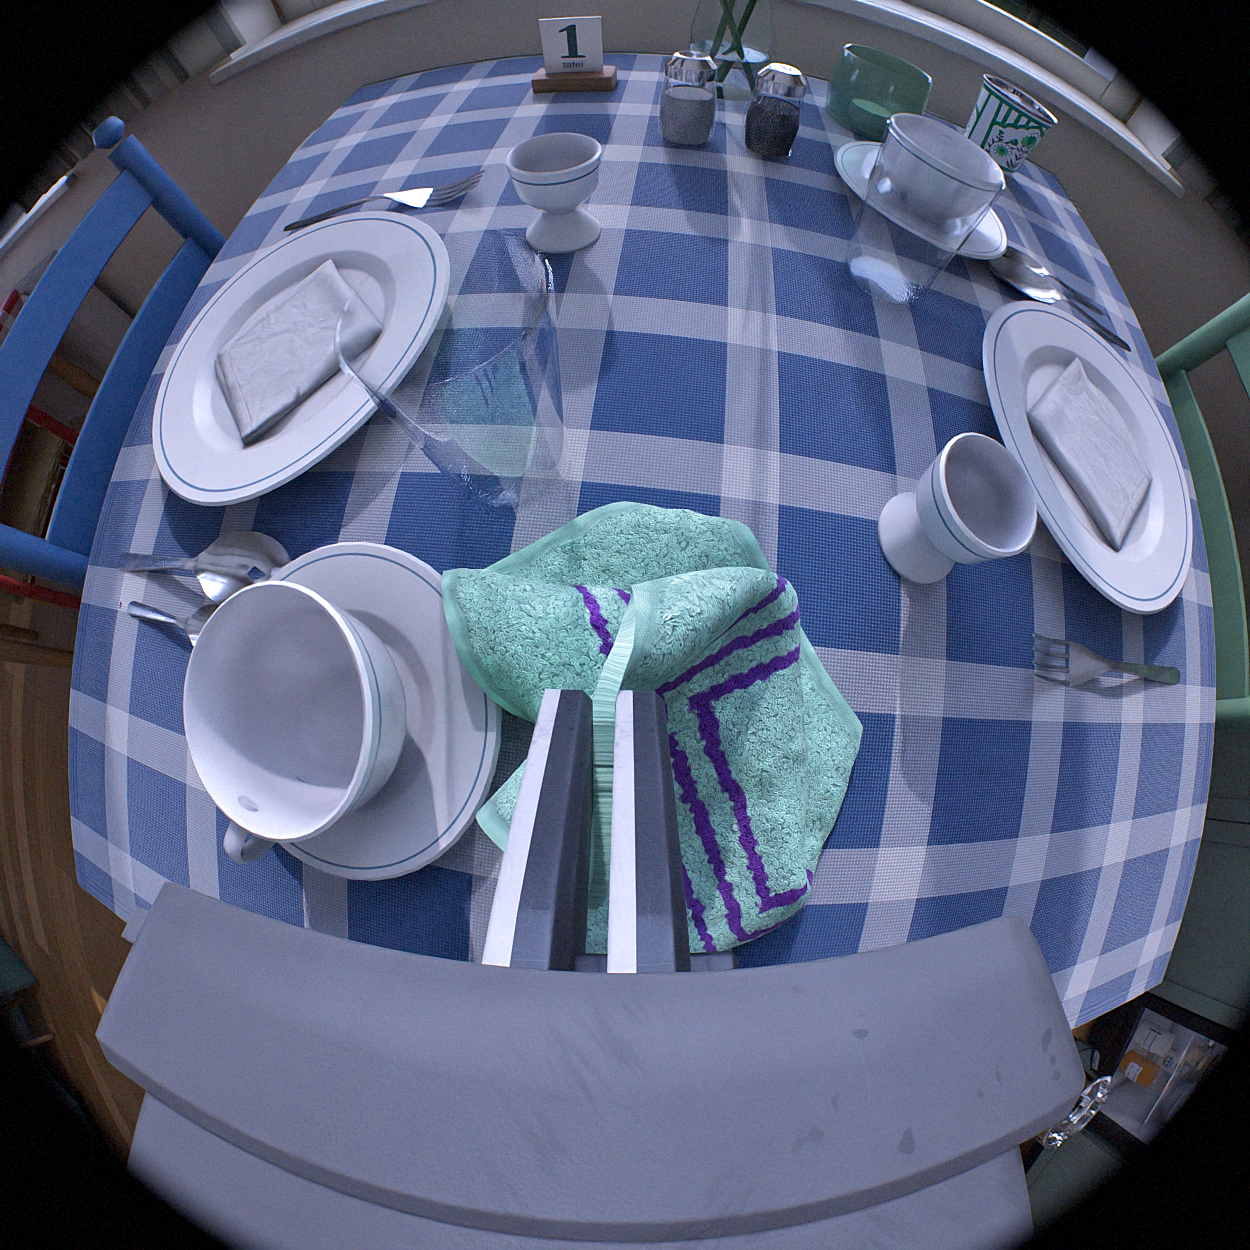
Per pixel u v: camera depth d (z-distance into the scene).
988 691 0.201
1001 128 0.213
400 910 0.189
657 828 0.065
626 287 0.235
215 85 0.258
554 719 0.088
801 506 0.215
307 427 0.210
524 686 0.170
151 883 0.187
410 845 0.180
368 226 0.230
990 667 0.203
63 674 0.962
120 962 0.819
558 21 0.207
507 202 0.249
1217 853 0.562
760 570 0.154
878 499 0.215
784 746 0.172
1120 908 0.177
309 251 0.233
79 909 0.840
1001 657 0.204
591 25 0.212
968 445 0.162
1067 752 0.195
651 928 0.050
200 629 0.206
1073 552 0.191
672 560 0.203
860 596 0.209
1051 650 0.203
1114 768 0.192
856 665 0.204
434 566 0.213
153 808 0.194
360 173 0.263
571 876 0.059
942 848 0.191
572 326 0.231
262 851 0.154
